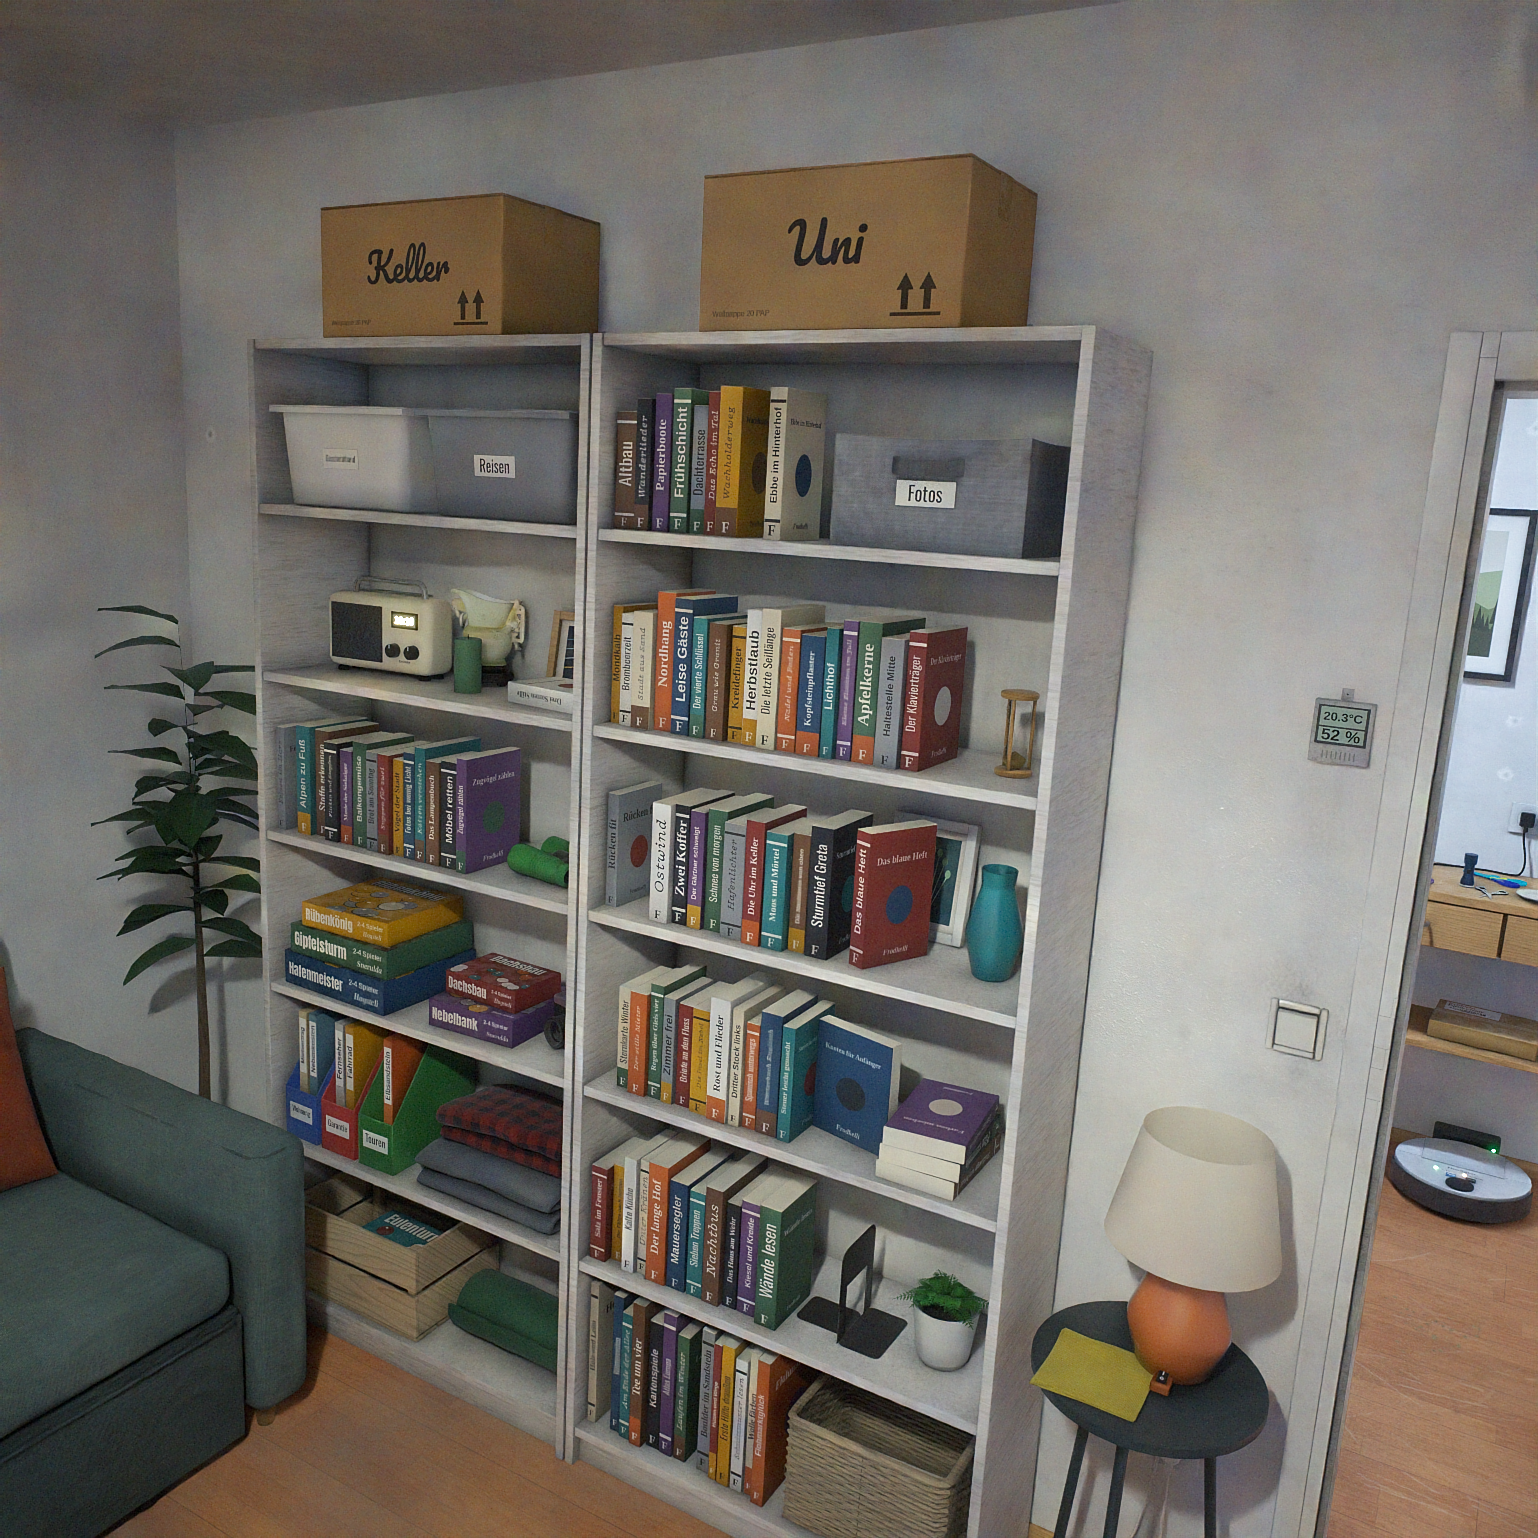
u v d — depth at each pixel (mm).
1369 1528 2427
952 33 2029
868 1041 2117
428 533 2692
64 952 2986
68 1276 2251
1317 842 1934
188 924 3260
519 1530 2320
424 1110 2706
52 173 2711
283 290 2828
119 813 3054
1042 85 1973
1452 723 1853
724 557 2346
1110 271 1963
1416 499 1804
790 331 1911
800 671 2016
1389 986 1898
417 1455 2484
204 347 2978
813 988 2385
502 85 2460
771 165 2213
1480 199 1716
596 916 2257
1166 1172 1858
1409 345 1781
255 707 2797
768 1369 2240
